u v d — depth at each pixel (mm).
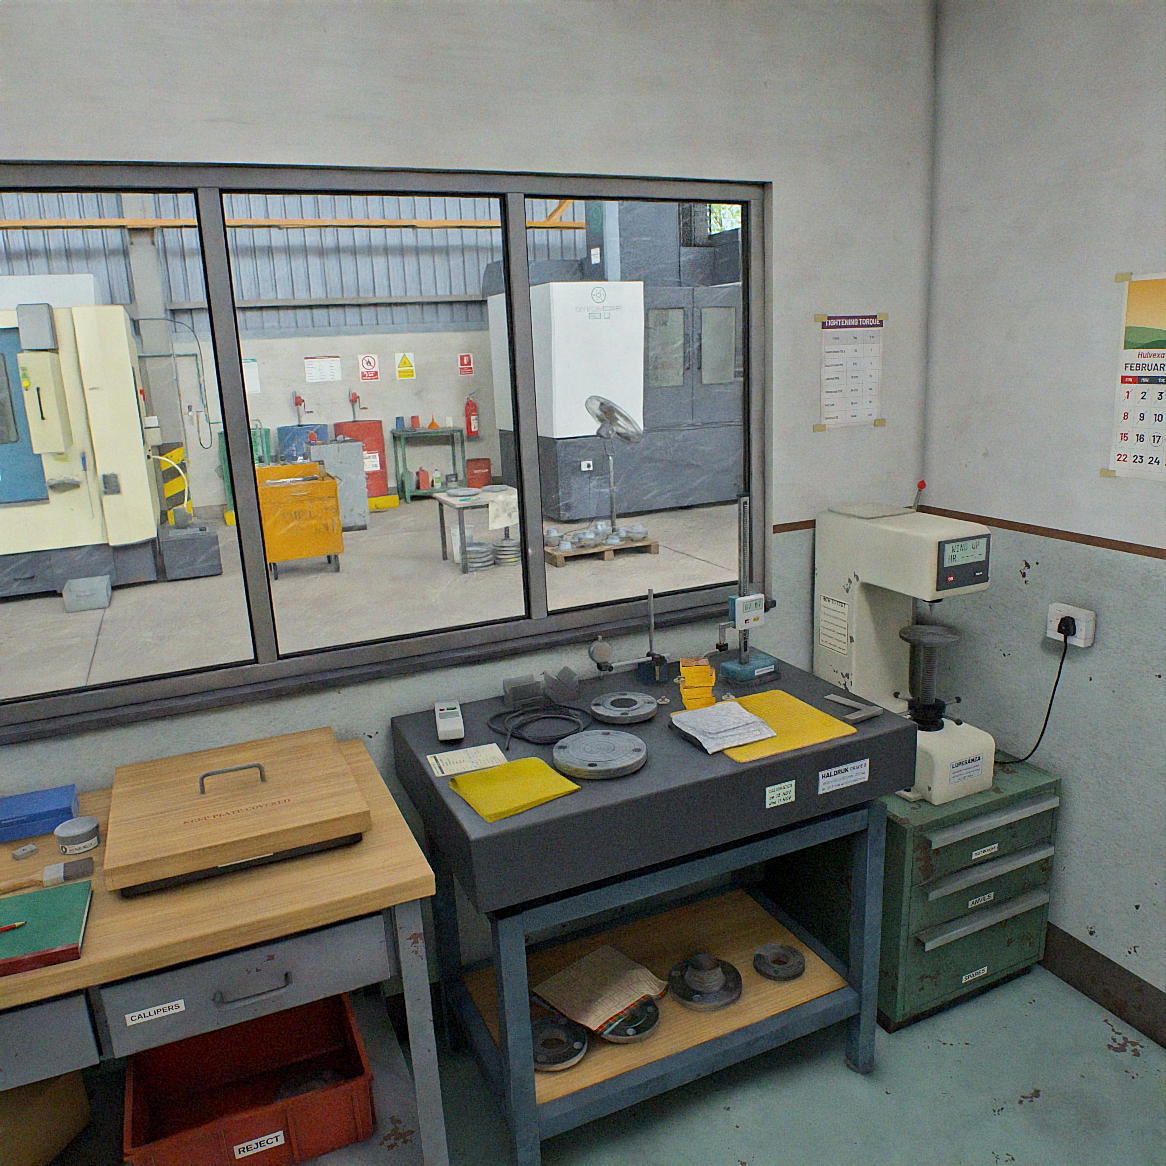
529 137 2010
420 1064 1637
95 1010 1398
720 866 1864
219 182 1809
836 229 2385
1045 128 2142
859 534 2322
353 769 1954
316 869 1570
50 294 7058
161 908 1470
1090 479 2174
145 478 7263
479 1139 2034
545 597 2293
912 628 2324
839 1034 2301
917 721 2317
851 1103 2084
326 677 2058
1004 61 2215
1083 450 2180
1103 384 2107
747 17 2162
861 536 2316
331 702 2086
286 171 1855
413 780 1973
